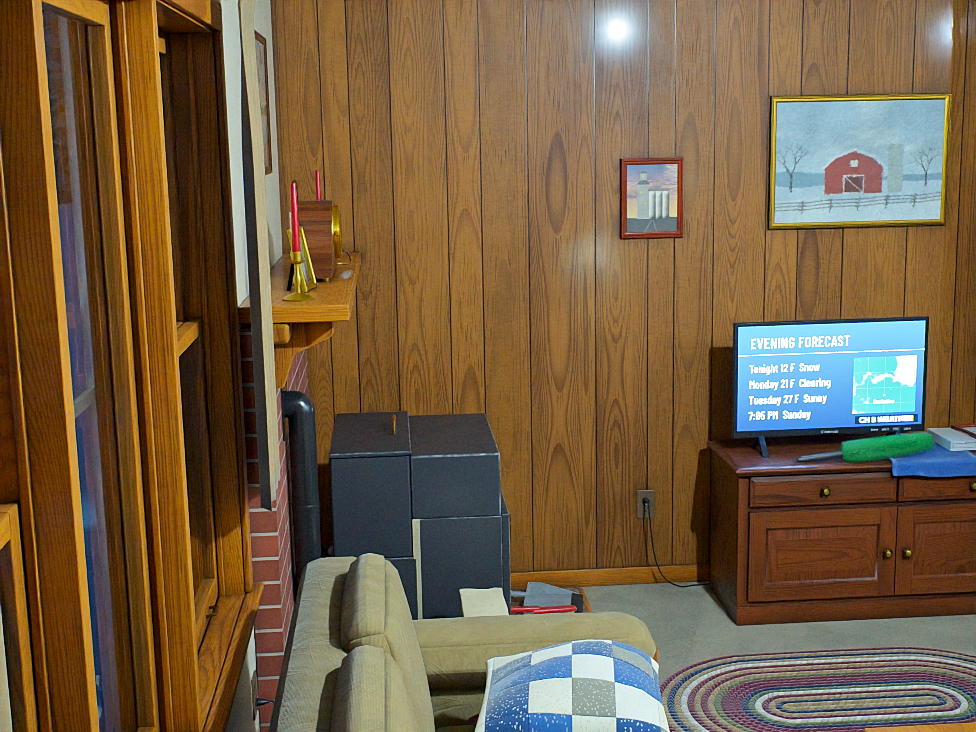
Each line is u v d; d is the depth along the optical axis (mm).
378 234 4852
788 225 4945
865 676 4250
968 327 5088
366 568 2759
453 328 4937
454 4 4723
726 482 4794
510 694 2653
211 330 3182
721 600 4927
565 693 2629
